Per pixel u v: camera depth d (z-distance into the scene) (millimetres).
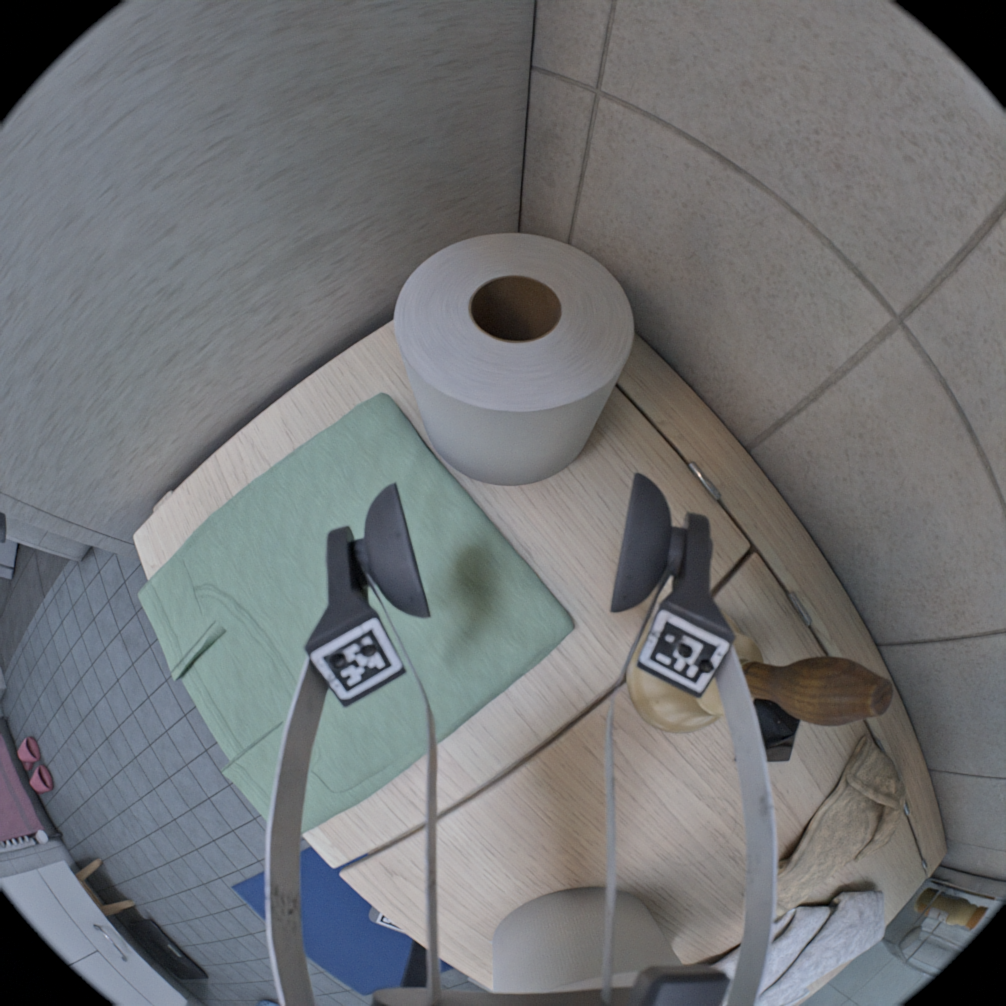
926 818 189
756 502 271
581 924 156
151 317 165
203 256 164
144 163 91
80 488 195
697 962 171
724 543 263
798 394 212
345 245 232
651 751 228
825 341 173
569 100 179
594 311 189
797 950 135
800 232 142
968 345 93
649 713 227
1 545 718
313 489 252
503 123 209
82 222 86
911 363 130
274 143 136
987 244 55
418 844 207
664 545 109
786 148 112
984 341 83
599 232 259
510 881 201
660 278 247
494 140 220
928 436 140
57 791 593
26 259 68
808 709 113
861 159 85
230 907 604
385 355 290
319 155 161
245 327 228
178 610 233
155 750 726
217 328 211
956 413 117
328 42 96
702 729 231
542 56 157
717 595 255
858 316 145
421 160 206
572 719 245
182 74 63
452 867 203
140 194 103
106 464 206
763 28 62
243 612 232
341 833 206
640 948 128
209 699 221
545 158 237
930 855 169
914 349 124
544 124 210
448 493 248
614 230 247
